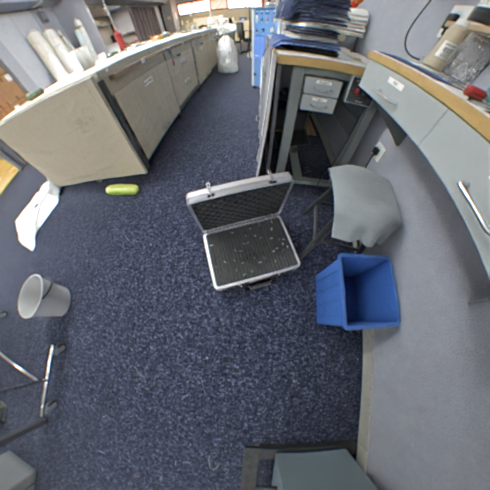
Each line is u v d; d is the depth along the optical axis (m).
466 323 0.262
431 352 0.345
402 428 0.341
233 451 0.539
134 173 1.223
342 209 0.531
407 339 0.457
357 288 0.803
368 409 0.522
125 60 0.683
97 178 1.257
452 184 0.187
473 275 0.264
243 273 0.838
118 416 0.604
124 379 0.695
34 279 0.730
